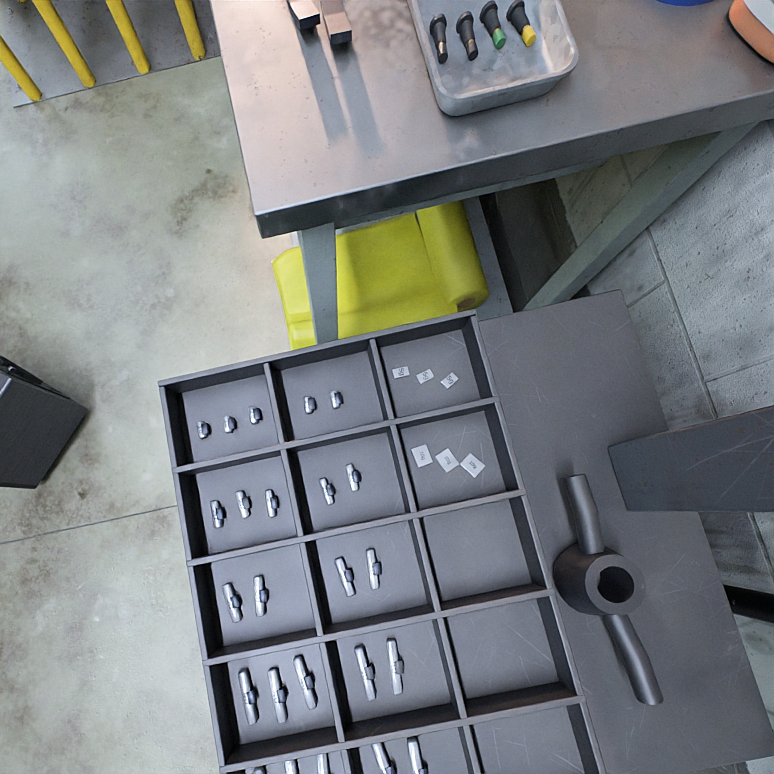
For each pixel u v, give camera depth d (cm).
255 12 44.4
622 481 42.8
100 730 121.4
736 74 40.0
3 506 132.6
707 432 32.1
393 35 43.0
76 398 136.1
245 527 45.4
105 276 141.5
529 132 40.5
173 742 119.7
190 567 41.8
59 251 143.9
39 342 139.6
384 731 39.0
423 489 44.8
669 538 42.6
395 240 118.6
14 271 143.9
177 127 147.8
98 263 142.4
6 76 155.4
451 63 41.6
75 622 126.1
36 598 127.9
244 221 141.2
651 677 36.3
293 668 43.1
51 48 155.3
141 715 121.3
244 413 47.2
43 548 129.9
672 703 40.6
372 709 42.1
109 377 136.4
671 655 41.1
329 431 46.3
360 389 46.8
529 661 41.8
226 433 47.0
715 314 61.4
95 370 137.0
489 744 41.0
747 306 56.8
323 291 64.8
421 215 111.3
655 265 69.6
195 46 146.3
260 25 44.1
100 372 136.8
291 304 118.2
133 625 125.0
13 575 129.3
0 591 128.9
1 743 122.6
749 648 67.7
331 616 43.6
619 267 77.3
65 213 145.8
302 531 41.7
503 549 43.5
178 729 120.1
